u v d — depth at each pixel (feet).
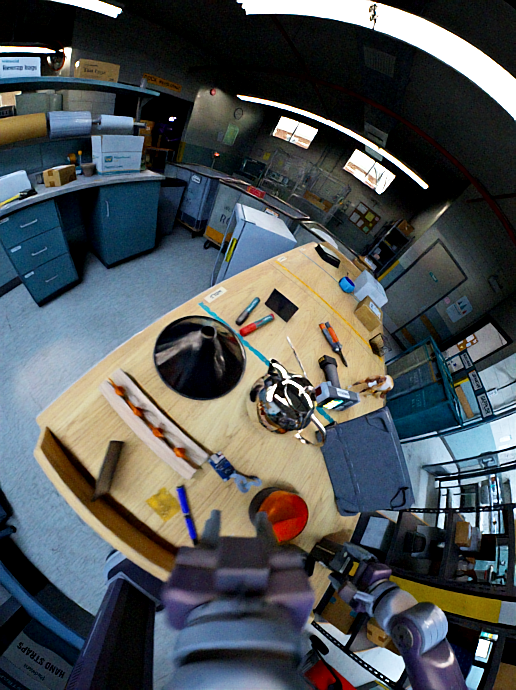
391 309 9.748
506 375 3.339
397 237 10.233
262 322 1.675
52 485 1.758
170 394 1.118
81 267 4.269
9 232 1.338
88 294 3.981
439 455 6.810
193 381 1.127
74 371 3.012
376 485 0.901
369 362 2.240
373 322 2.591
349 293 3.225
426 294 7.577
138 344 1.192
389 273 8.581
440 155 2.860
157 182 3.471
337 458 1.175
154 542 0.605
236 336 1.529
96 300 4.011
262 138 10.885
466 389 5.387
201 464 0.891
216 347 1.127
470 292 5.409
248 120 8.649
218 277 4.497
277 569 0.226
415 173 4.639
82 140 1.749
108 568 1.095
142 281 4.922
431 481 5.384
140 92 1.286
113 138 1.747
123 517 0.629
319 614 1.414
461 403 5.800
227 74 3.838
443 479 5.121
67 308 3.529
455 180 3.428
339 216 13.129
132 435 0.898
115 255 4.340
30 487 1.480
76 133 1.312
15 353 2.385
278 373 0.979
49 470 0.455
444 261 5.793
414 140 3.366
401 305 9.121
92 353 3.380
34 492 1.480
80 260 4.371
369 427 1.050
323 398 1.288
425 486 5.048
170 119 7.202
